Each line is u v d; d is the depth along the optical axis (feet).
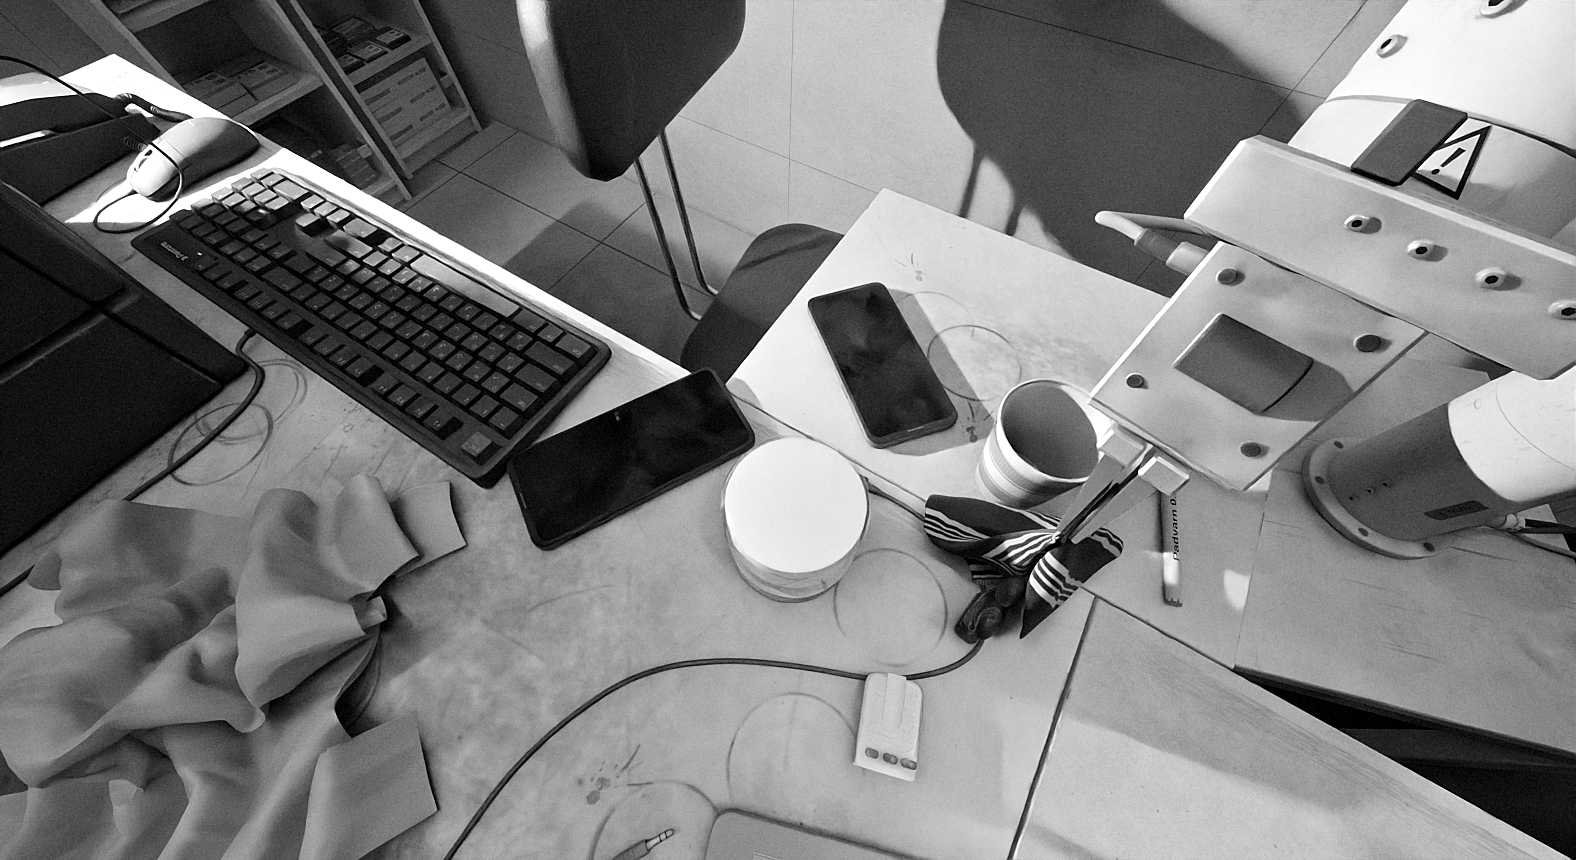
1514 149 0.488
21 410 1.082
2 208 0.954
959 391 1.352
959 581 1.122
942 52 3.038
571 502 1.180
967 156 3.408
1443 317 0.453
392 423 1.253
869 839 0.913
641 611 1.099
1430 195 0.520
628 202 5.387
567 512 1.168
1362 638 1.546
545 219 5.278
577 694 1.025
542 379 1.299
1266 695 1.013
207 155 1.754
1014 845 0.916
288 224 1.631
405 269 1.490
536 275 4.910
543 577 1.135
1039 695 1.017
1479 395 1.396
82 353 1.117
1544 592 1.603
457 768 0.969
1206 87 2.531
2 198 0.973
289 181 1.688
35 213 1.293
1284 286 0.644
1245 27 2.314
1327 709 3.146
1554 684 1.483
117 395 1.195
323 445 1.295
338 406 1.349
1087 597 1.104
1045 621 1.082
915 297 1.507
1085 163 3.063
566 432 1.268
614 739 0.988
